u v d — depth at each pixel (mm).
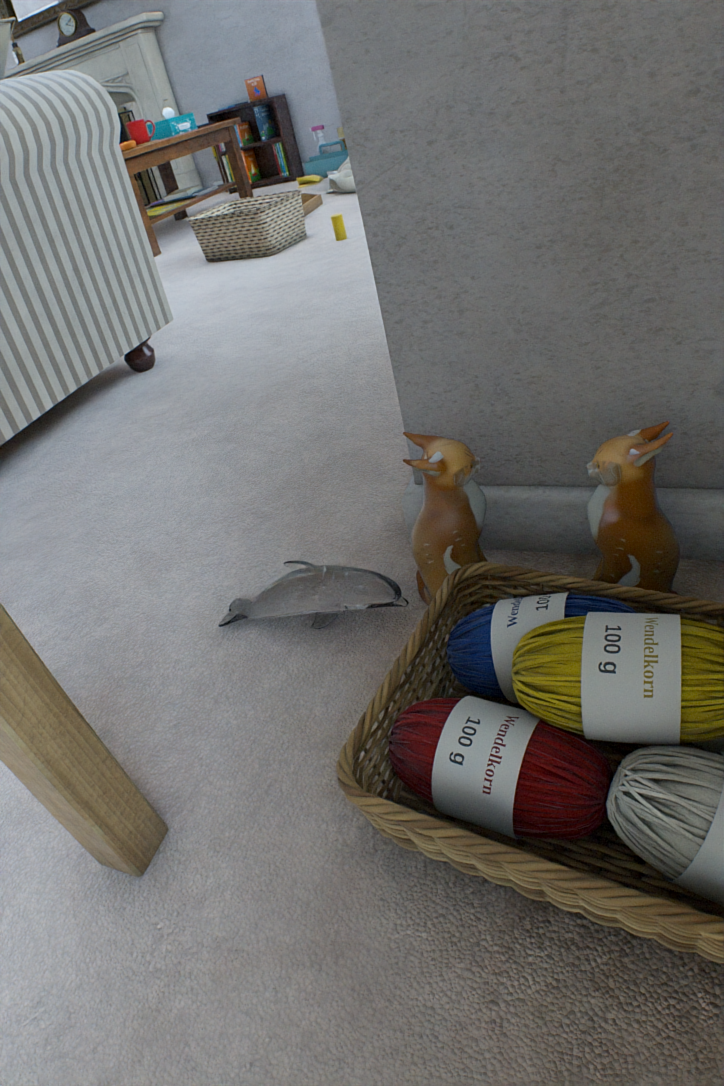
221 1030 376
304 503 854
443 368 602
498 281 537
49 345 1122
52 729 394
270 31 3424
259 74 3592
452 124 473
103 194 1201
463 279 545
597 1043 332
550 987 362
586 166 462
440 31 436
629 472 485
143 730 594
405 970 388
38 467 1137
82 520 944
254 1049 364
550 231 499
